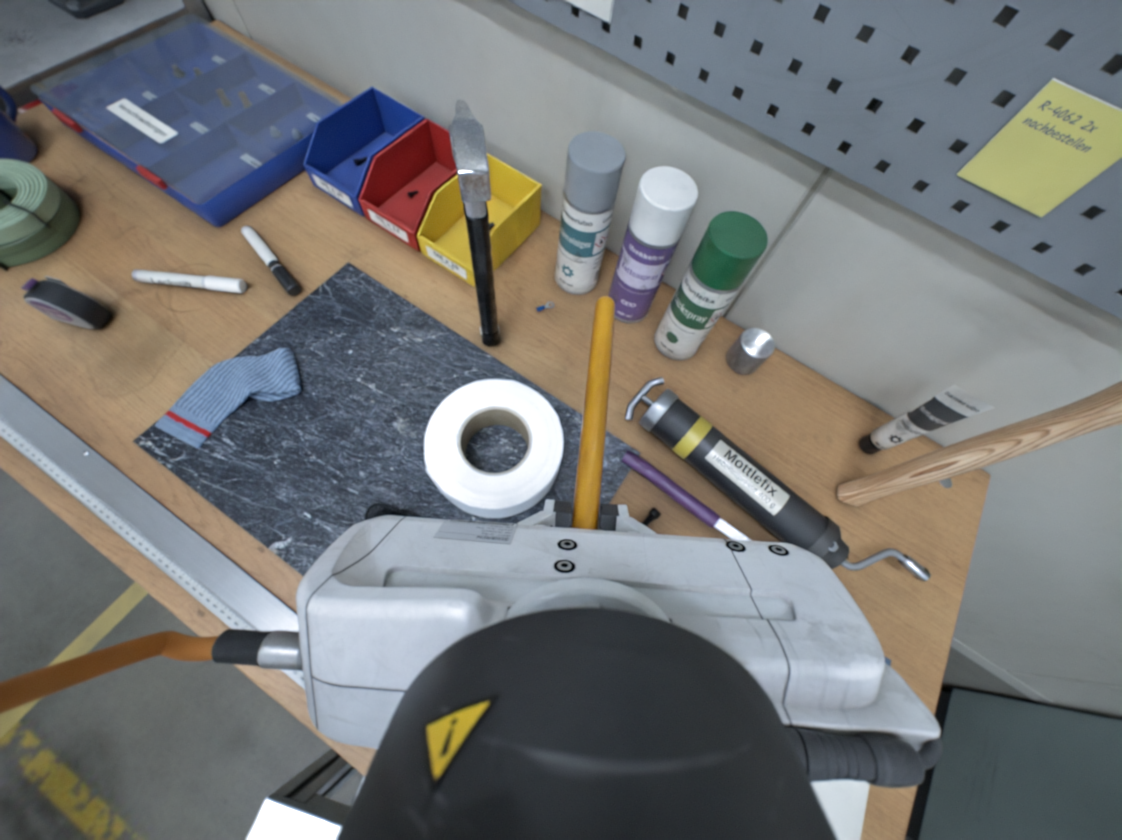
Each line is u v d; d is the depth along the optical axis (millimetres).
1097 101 309
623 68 489
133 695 1103
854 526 568
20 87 685
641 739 68
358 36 668
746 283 618
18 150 630
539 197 655
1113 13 280
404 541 176
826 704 130
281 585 473
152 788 1040
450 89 647
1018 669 992
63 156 659
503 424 560
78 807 1014
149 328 569
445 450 491
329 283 620
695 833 57
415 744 77
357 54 697
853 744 119
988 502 670
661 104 496
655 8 414
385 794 71
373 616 127
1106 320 418
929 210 414
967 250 438
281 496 504
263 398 543
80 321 537
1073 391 482
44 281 517
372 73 710
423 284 640
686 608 152
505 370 597
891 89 365
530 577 162
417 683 98
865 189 447
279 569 478
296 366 559
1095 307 415
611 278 682
